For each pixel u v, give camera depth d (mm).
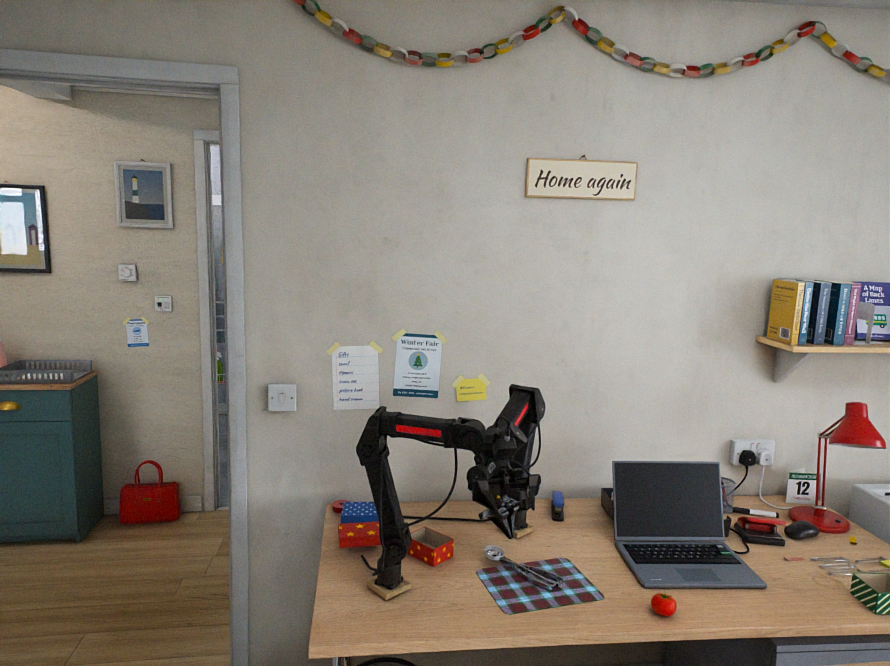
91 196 3439
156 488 3595
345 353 2123
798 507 2238
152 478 3721
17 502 3316
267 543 2198
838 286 2130
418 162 2052
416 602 1638
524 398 1922
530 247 2141
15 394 3222
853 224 2265
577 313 2198
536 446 2259
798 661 1738
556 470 2283
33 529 3340
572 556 1888
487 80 2037
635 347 2243
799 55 2145
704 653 2076
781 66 2143
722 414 2324
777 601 1706
